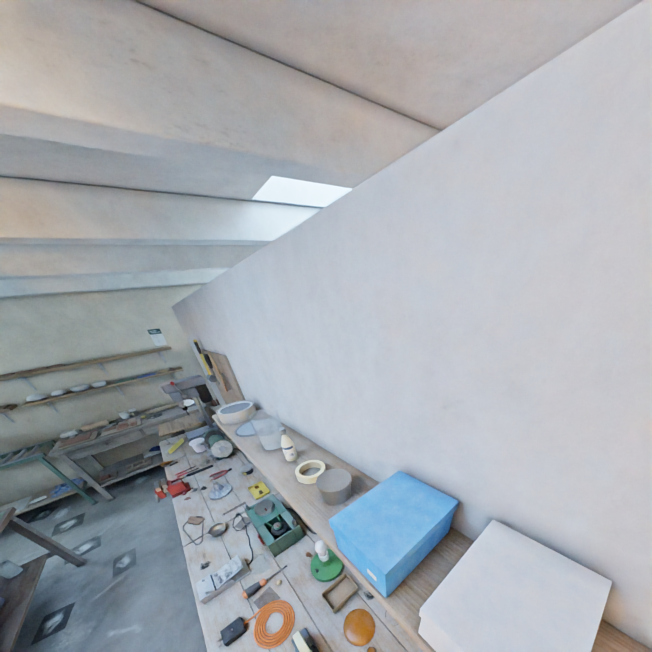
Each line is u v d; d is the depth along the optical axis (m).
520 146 0.205
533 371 0.275
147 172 1.143
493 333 0.287
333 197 1.856
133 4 0.540
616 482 0.265
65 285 2.458
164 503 2.874
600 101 0.169
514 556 0.347
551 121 0.188
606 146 0.175
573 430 0.272
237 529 1.230
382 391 0.487
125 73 0.568
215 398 3.952
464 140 0.229
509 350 0.283
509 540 0.370
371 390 0.512
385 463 0.607
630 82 0.158
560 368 0.255
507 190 0.223
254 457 0.877
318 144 0.862
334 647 0.760
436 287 0.312
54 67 0.513
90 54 0.532
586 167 0.186
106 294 2.747
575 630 0.268
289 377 0.810
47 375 2.716
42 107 0.523
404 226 0.306
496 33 0.730
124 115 0.590
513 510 0.384
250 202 1.577
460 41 0.739
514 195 0.221
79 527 2.696
